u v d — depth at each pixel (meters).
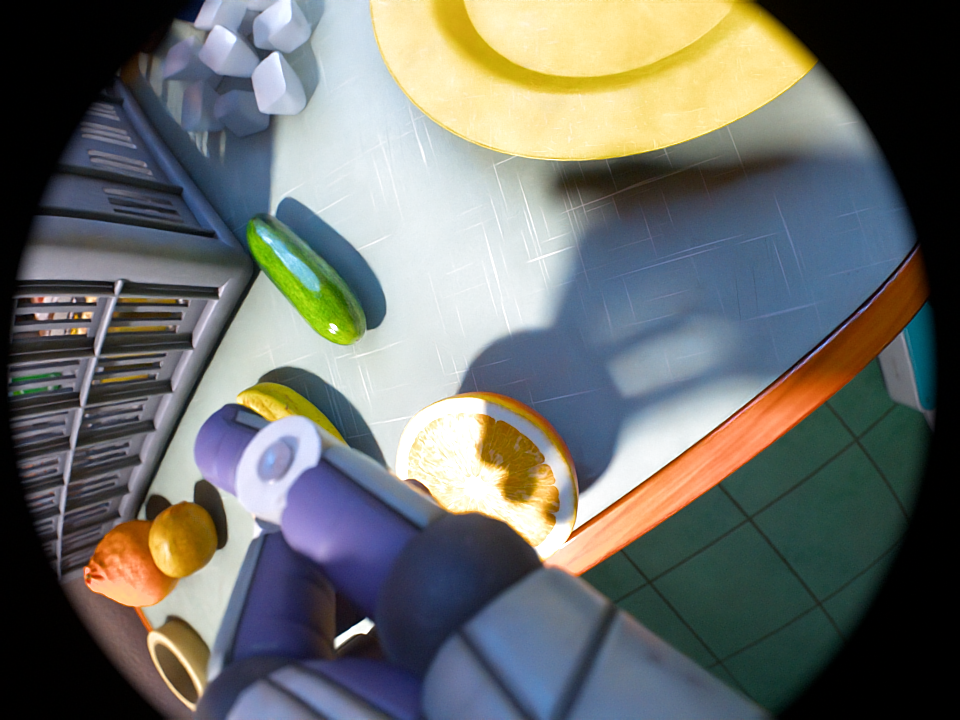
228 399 0.272
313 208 0.226
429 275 0.202
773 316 0.147
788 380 0.147
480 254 0.191
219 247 0.217
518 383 0.190
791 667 0.907
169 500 0.321
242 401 0.235
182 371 0.254
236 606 0.052
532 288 0.183
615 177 0.164
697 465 0.164
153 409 0.267
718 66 0.129
